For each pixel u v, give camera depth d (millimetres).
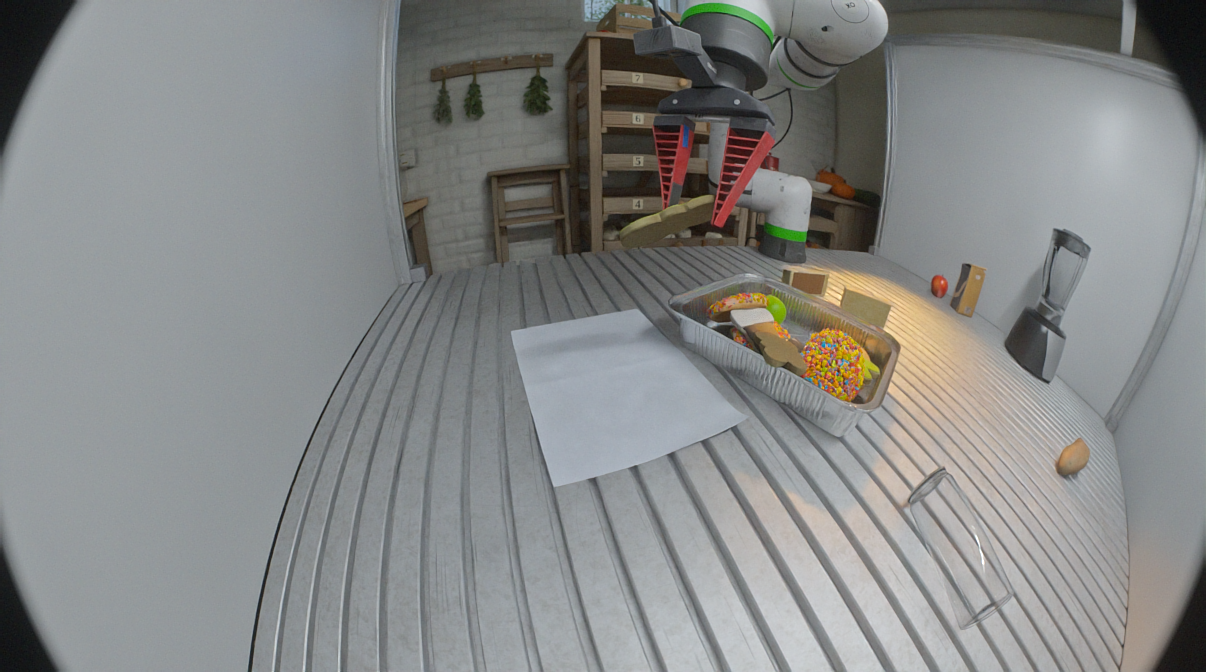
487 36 1030
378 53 403
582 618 191
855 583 170
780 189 762
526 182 1487
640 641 166
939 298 734
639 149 1560
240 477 158
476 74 1142
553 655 156
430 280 744
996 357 424
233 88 98
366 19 300
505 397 389
